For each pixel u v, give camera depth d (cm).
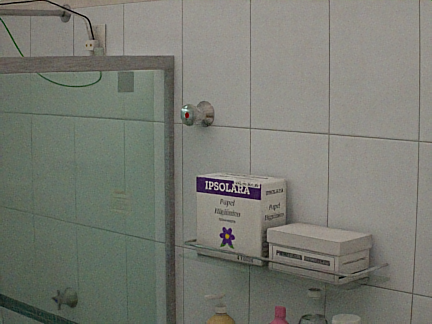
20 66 199.5
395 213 190.5
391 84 188.1
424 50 181.1
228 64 222.1
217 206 211.1
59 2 272.7
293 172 210.3
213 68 226.0
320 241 188.6
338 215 201.9
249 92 218.0
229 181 207.9
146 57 228.4
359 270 191.2
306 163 207.2
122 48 251.1
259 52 214.4
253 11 214.4
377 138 192.1
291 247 195.7
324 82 201.1
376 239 194.7
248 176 213.2
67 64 209.6
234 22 219.3
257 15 213.6
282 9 207.8
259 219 202.8
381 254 194.1
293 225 204.2
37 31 281.3
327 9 198.3
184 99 234.7
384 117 190.3
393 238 191.4
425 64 181.3
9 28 293.5
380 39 188.9
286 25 207.5
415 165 185.7
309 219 208.1
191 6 229.6
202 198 214.2
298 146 208.5
